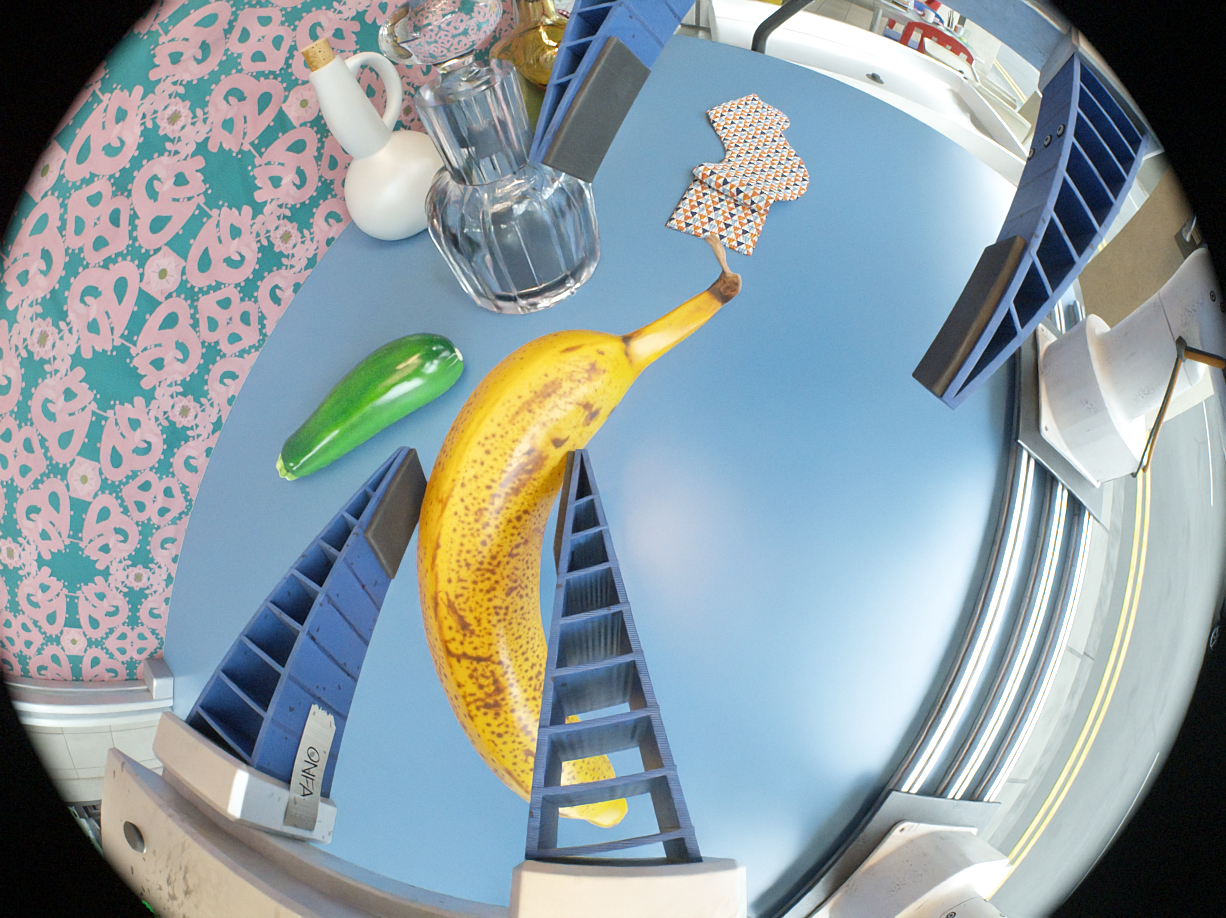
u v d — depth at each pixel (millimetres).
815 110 357
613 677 66
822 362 282
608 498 274
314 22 155
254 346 332
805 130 346
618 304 306
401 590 272
